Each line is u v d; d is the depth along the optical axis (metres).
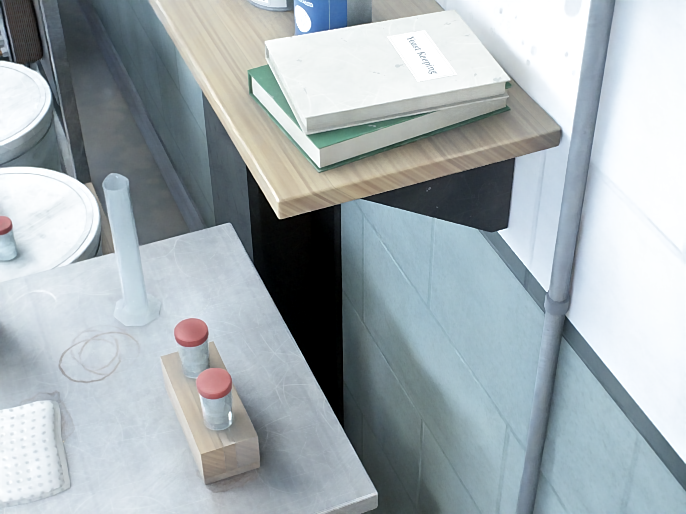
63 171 3.115
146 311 1.595
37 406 1.455
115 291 1.626
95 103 3.600
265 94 1.114
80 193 2.098
